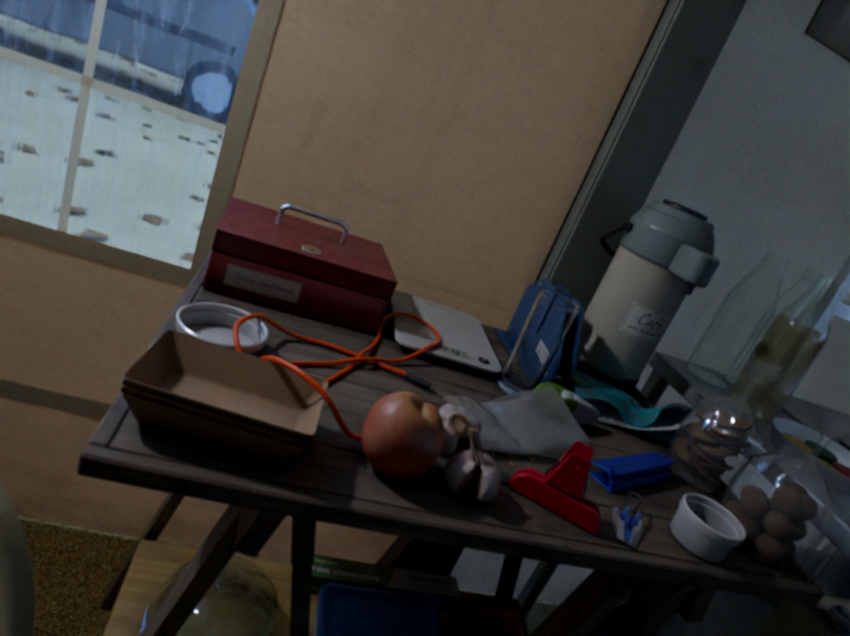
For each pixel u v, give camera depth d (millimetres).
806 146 1128
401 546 1149
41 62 858
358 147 995
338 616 897
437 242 1090
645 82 967
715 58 967
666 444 879
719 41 956
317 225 917
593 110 1026
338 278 785
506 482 613
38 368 1061
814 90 1082
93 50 864
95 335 1052
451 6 927
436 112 993
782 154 1128
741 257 1213
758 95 1066
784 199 1170
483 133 1020
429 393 733
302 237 828
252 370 552
